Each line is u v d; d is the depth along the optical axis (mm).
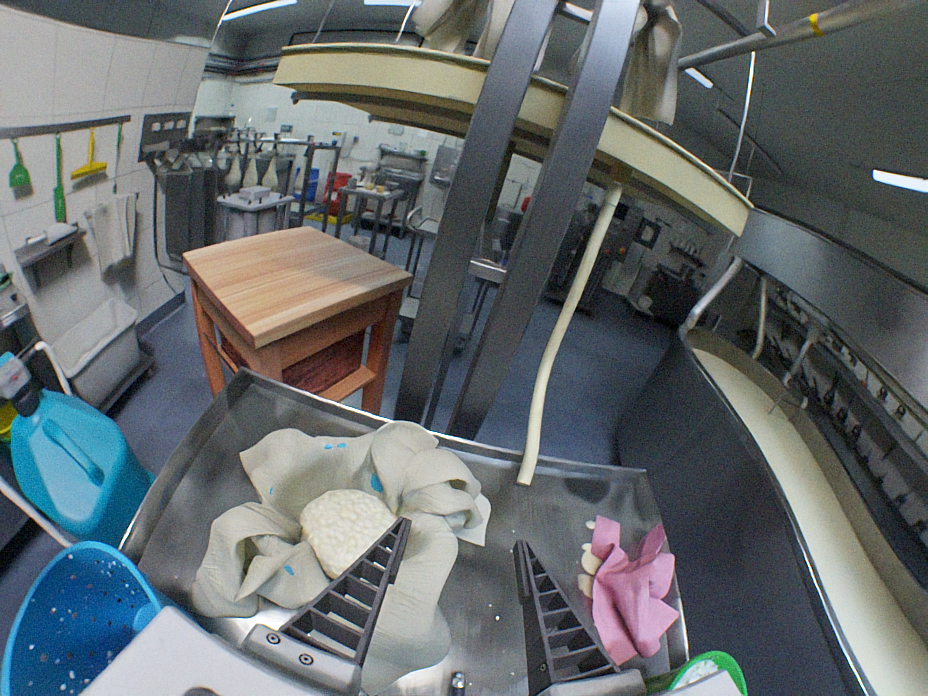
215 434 410
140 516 202
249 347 641
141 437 875
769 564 439
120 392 851
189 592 176
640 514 522
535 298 481
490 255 557
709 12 807
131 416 912
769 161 2379
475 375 559
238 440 424
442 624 240
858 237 1318
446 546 263
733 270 1641
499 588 357
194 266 701
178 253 1395
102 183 632
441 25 559
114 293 993
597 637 286
